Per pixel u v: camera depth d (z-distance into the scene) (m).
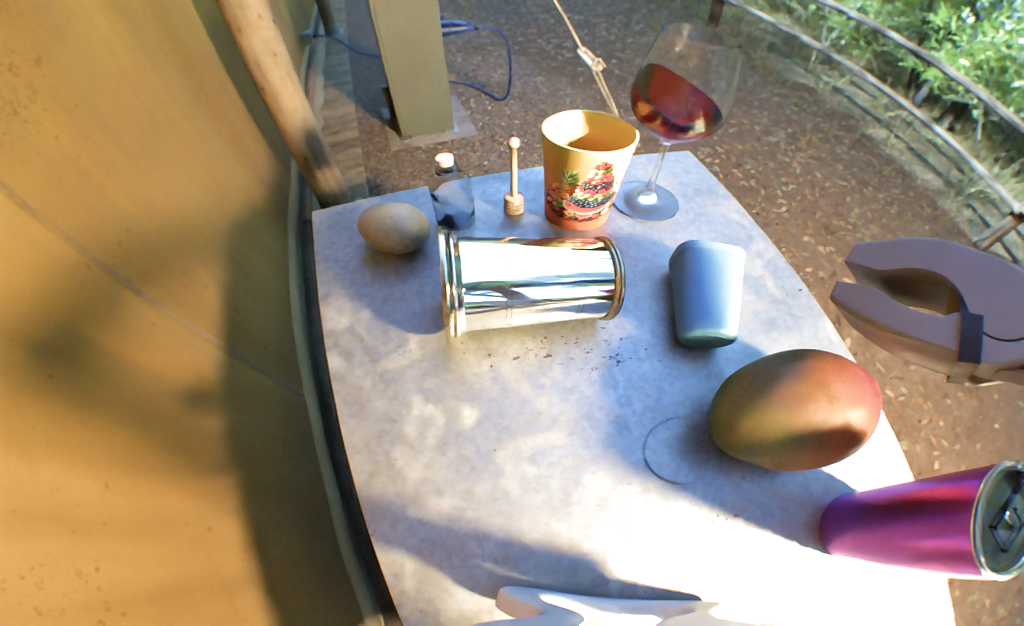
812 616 0.248
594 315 0.342
